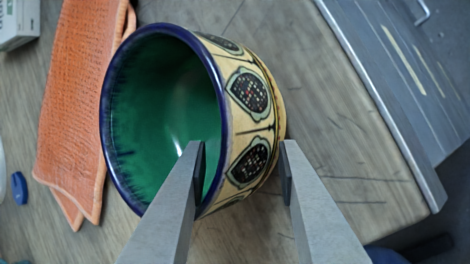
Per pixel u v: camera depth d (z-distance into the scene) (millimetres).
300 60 187
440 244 942
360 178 178
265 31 197
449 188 933
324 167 189
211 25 219
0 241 558
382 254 817
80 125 314
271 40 195
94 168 306
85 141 312
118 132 199
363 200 179
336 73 176
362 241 183
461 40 846
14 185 448
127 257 105
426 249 969
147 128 213
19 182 434
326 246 107
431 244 958
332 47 175
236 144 146
